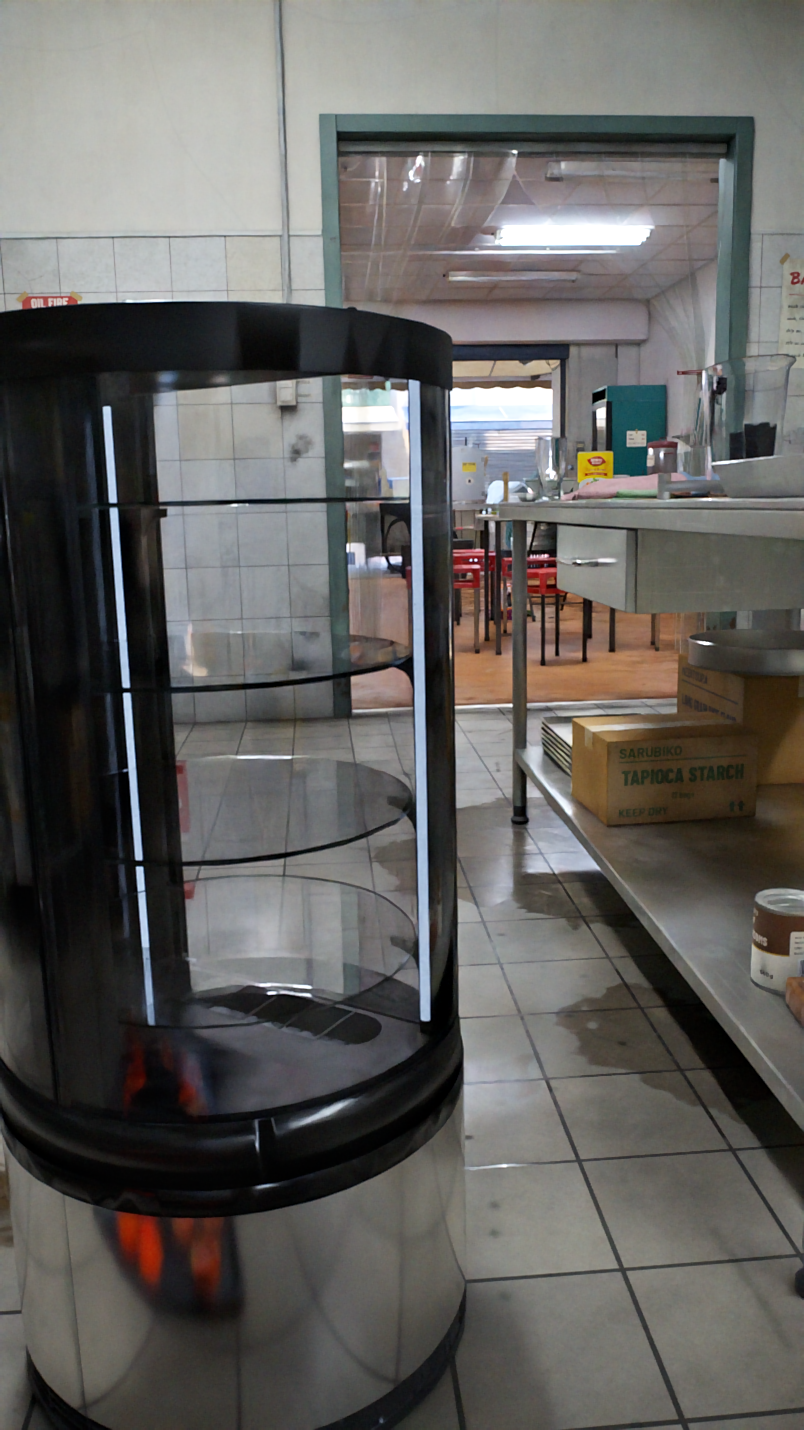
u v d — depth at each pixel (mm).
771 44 3865
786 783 2344
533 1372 1022
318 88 3782
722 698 2411
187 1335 866
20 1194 930
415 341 817
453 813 962
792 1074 1168
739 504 1144
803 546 1595
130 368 722
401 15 3756
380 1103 888
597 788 2113
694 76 3867
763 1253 1177
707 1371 1017
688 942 1524
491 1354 1046
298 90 3778
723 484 1369
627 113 3875
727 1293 1118
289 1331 877
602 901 2229
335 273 3893
